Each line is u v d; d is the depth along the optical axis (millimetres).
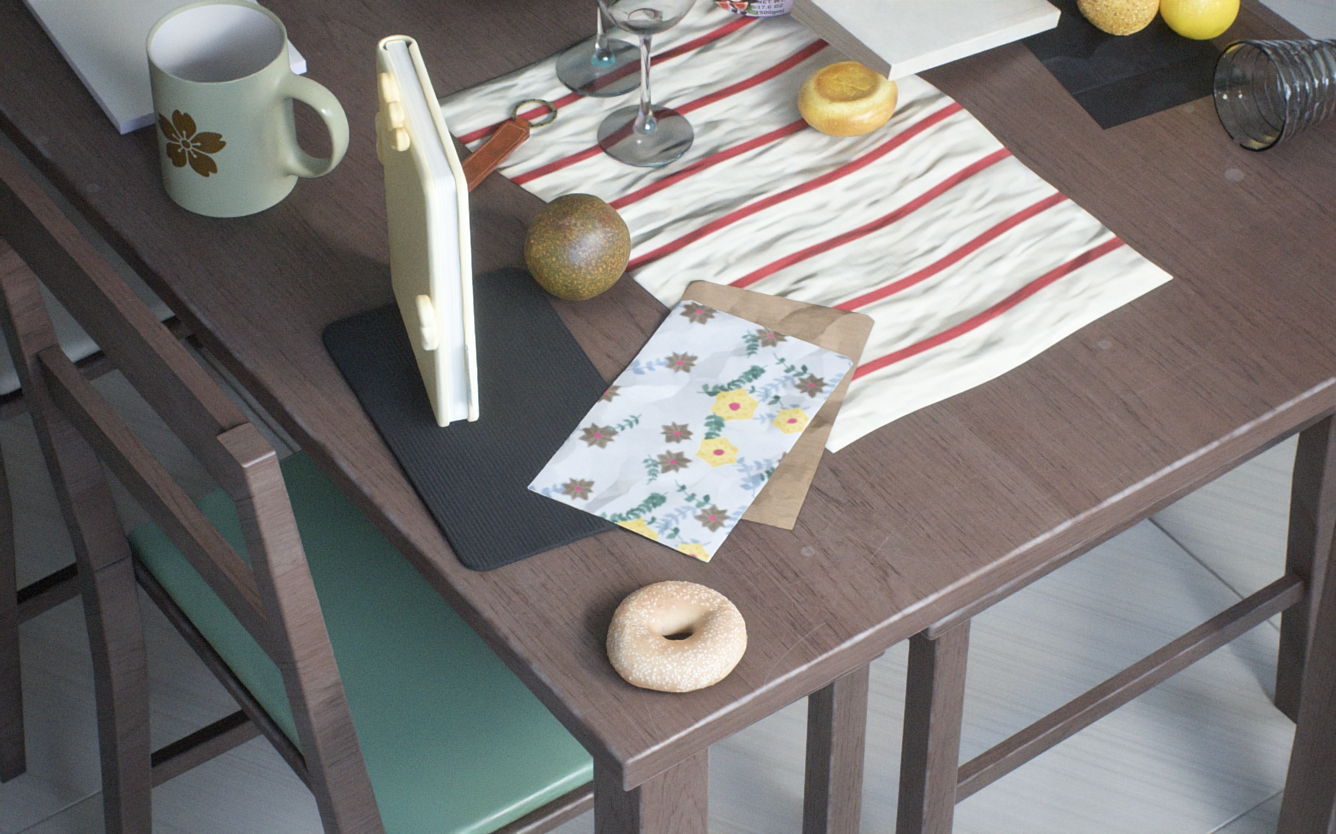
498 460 2367
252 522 2219
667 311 2479
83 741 3196
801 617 2272
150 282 2527
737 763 3179
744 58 2681
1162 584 3338
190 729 3207
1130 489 2356
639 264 2512
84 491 2667
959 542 2320
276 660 2395
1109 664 3266
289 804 3145
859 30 2623
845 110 2578
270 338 2459
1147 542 3377
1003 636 3290
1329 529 3026
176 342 2257
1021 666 3264
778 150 2604
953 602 2302
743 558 2309
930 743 2822
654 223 2544
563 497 2341
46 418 2599
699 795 2331
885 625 2270
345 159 2597
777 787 3159
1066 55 2685
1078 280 2501
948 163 2593
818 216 2551
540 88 2654
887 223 2545
